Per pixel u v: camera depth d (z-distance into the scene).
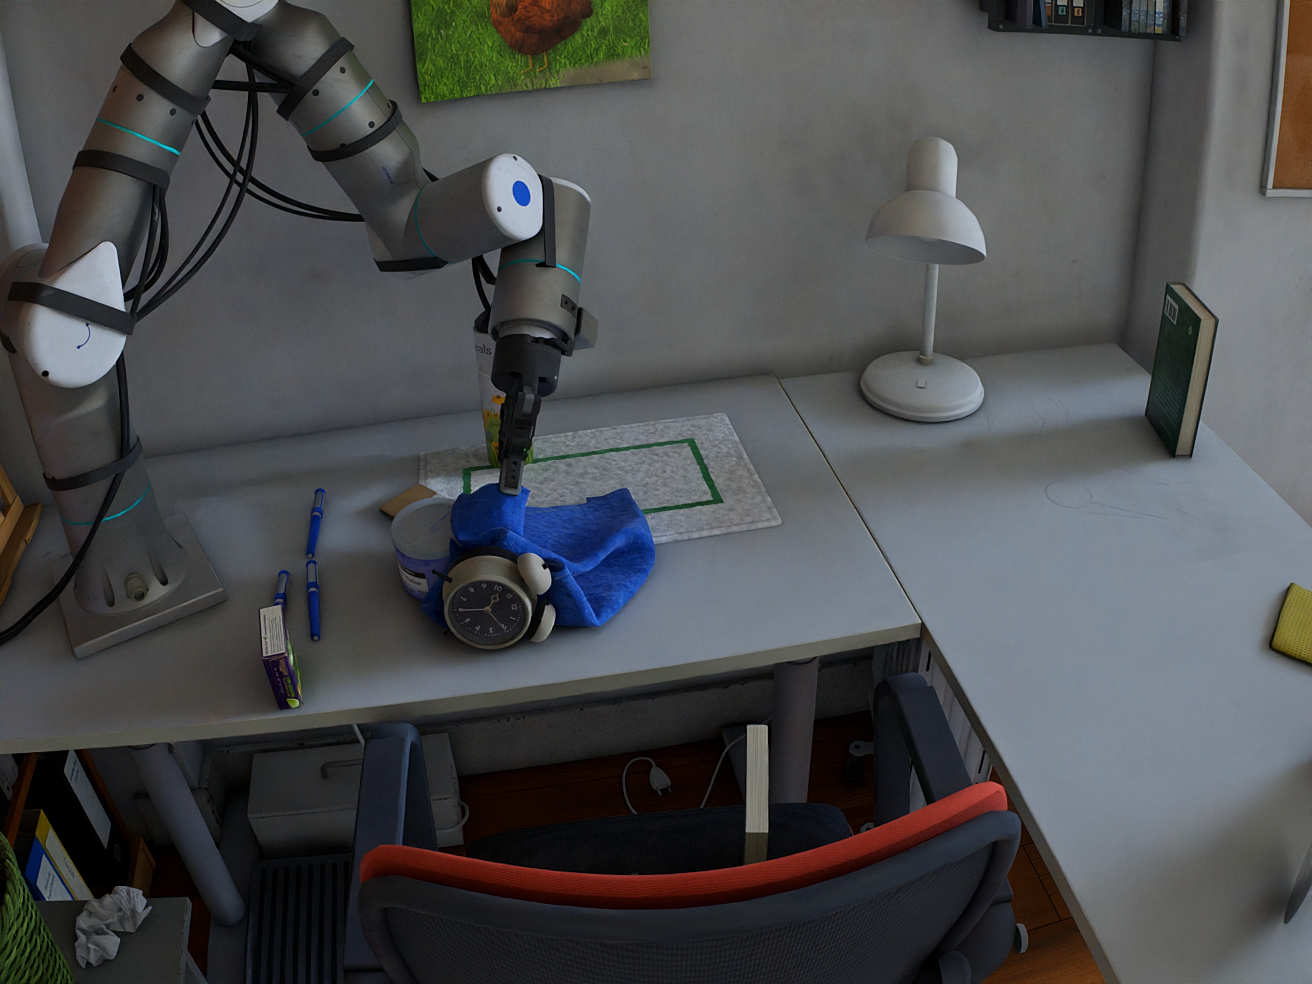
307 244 1.451
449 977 0.690
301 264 1.464
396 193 1.214
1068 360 1.668
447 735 1.895
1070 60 1.478
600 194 1.488
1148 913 0.810
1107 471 1.392
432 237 1.224
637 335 1.608
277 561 1.323
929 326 1.571
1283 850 0.836
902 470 1.422
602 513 1.344
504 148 1.431
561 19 1.333
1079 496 1.347
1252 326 1.589
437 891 0.574
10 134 1.252
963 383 1.550
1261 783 0.910
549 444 1.517
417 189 1.238
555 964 0.616
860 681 2.026
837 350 1.675
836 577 1.242
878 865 0.568
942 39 1.438
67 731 1.067
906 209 1.274
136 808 1.798
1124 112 1.533
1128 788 0.934
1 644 1.189
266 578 1.294
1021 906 1.643
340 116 1.140
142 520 1.204
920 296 1.649
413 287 1.512
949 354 1.711
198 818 1.509
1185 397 1.360
